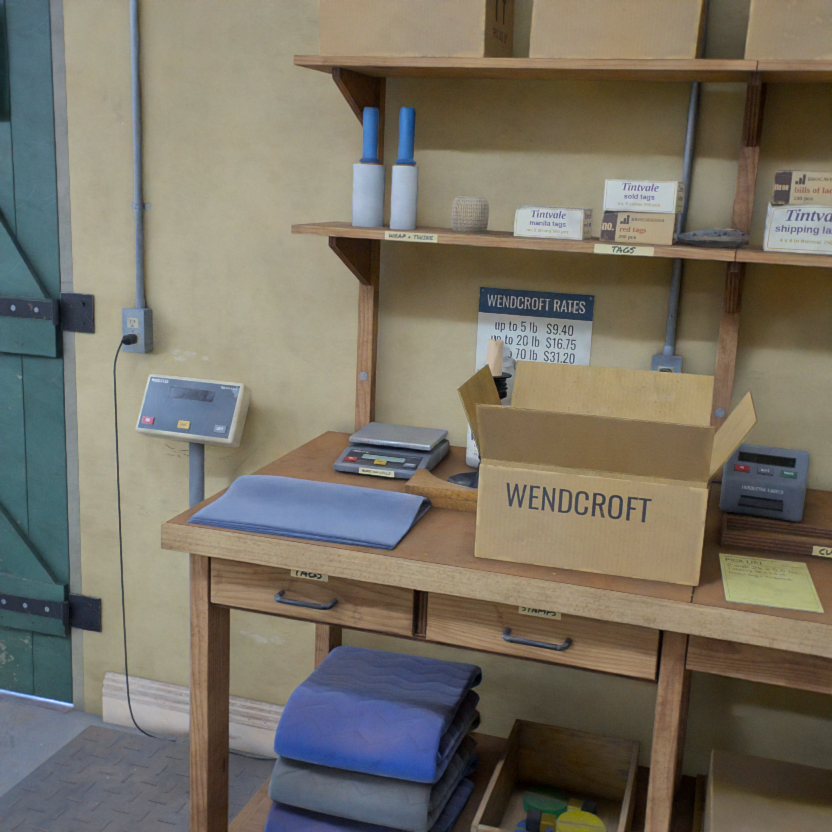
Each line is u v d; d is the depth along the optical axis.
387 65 2.078
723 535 1.876
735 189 2.163
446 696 2.167
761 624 1.584
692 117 2.202
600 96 2.268
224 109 2.529
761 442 2.311
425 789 2.023
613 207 2.098
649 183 2.062
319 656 2.596
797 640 1.572
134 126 2.586
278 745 2.057
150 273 2.677
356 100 2.238
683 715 2.347
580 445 1.659
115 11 2.563
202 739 2.010
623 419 1.594
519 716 2.615
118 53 2.583
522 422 1.651
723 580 1.717
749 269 2.247
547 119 2.310
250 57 2.484
